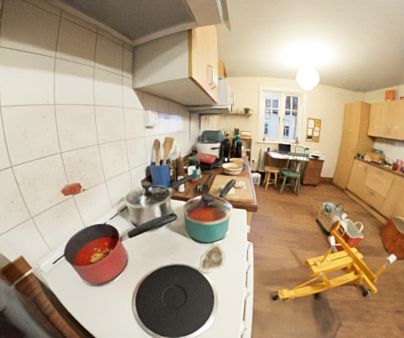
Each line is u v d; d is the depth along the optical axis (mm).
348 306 474
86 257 275
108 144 488
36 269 198
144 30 380
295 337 441
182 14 313
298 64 1722
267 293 824
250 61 1993
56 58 213
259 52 1638
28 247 193
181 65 470
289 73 2180
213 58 814
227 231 430
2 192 147
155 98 752
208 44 656
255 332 549
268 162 3065
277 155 2539
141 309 196
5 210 151
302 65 1714
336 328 380
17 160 183
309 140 2765
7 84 122
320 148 2728
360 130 1782
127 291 237
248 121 3112
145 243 395
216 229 383
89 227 326
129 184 632
